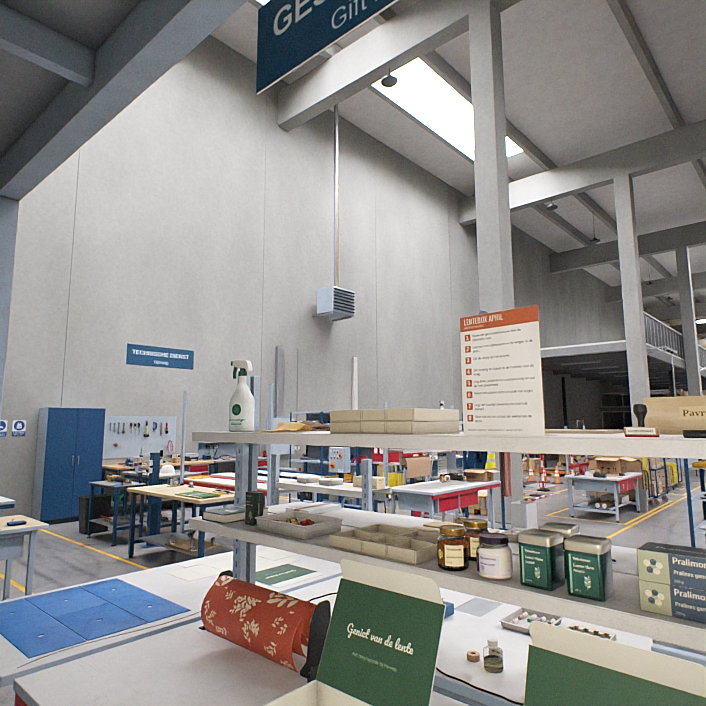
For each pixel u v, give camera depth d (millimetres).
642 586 985
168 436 10901
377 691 1152
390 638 1191
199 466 10588
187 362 11402
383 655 1183
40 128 3382
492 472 6728
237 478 2185
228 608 1820
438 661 1665
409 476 6236
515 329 1237
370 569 1278
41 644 1798
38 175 3671
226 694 1466
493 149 9563
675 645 1604
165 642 1818
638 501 9755
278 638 1626
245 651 1743
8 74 3036
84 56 2797
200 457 11391
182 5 2209
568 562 1075
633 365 16205
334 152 14970
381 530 1645
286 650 1596
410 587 1205
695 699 812
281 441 1662
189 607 2165
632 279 16471
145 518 8085
